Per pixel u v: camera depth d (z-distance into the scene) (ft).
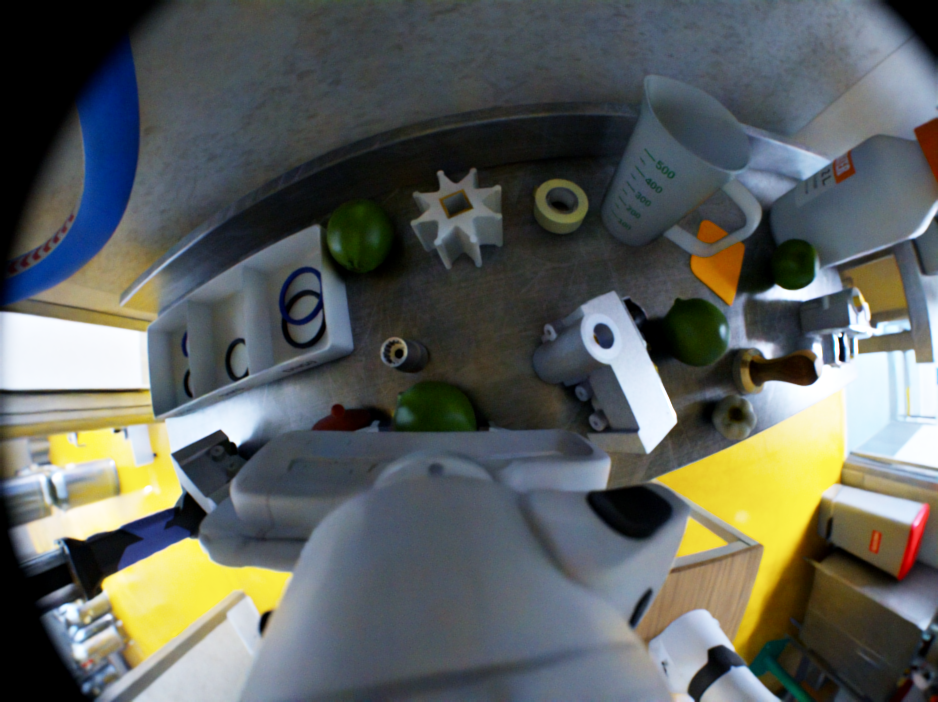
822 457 3.818
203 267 0.636
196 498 0.491
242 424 0.722
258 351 0.654
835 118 0.541
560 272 0.786
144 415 2.143
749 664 3.841
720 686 0.777
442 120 0.564
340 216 0.549
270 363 0.702
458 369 0.770
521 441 0.510
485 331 0.774
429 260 0.761
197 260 0.589
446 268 0.765
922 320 0.637
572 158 0.785
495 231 0.691
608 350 0.527
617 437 0.590
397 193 0.750
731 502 3.647
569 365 0.587
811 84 0.430
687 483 3.580
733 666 0.840
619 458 0.803
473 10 0.343
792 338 0.851
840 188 0.476
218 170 0.471
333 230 0.558
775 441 3.699
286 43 0.262
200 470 0.500
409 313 0.760
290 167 0.624
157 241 0.521
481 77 0.552
